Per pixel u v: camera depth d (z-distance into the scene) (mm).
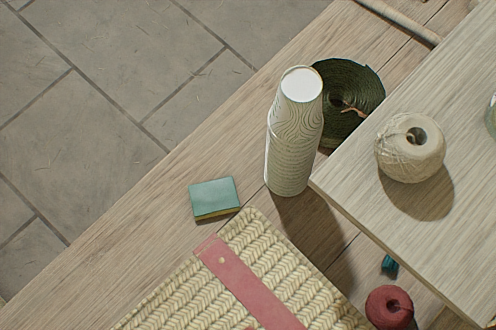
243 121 1136
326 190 687
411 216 677
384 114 722
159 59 2100
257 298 824
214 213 1062
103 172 1950
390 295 961
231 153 1113
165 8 2174
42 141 1987
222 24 2153
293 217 1071
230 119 1137
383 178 693
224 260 842
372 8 1210
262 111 1144
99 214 1901
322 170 696
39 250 1858
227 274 835
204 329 811
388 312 952
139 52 2109
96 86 2060
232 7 2178
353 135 711
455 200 684
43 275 1030
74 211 1903
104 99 2043
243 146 1118
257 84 1164
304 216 1072
